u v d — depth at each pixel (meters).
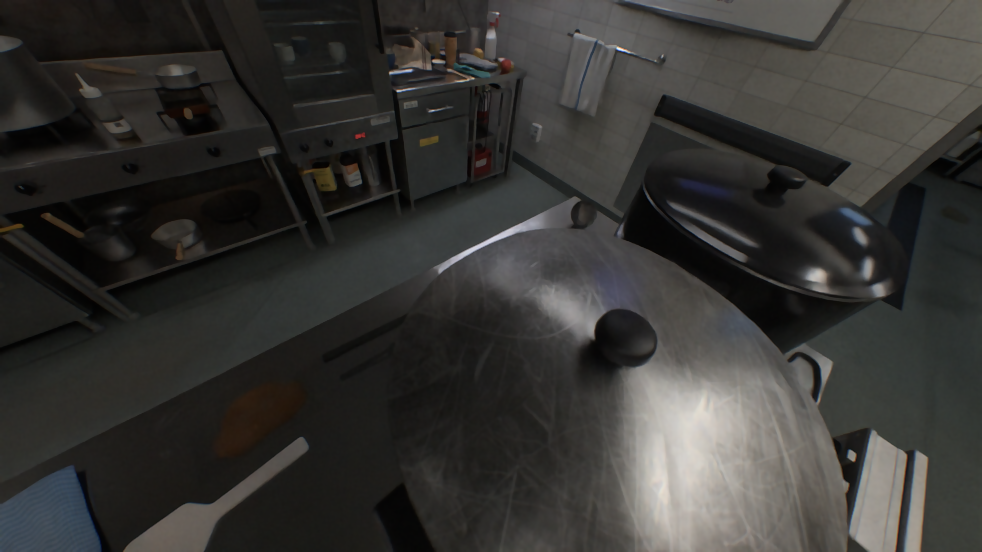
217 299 1.551
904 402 1.523
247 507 0.397
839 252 0.361
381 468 0.438
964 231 2.712
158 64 1.373
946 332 1.870
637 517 0.171
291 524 0.390
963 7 0.952
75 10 1.230
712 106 1.529
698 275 0.382
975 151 3.265
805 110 1.296
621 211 2.169
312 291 1.637
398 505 0.204
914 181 3.337
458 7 2.163
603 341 0.211
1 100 0.956
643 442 0.193
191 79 1.329
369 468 0.437
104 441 0.429
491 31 2.031
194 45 1.485
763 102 1.384
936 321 1.925
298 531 0.386
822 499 0.196
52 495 0.373
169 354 1.344
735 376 0.235
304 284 1.663
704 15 1.407
